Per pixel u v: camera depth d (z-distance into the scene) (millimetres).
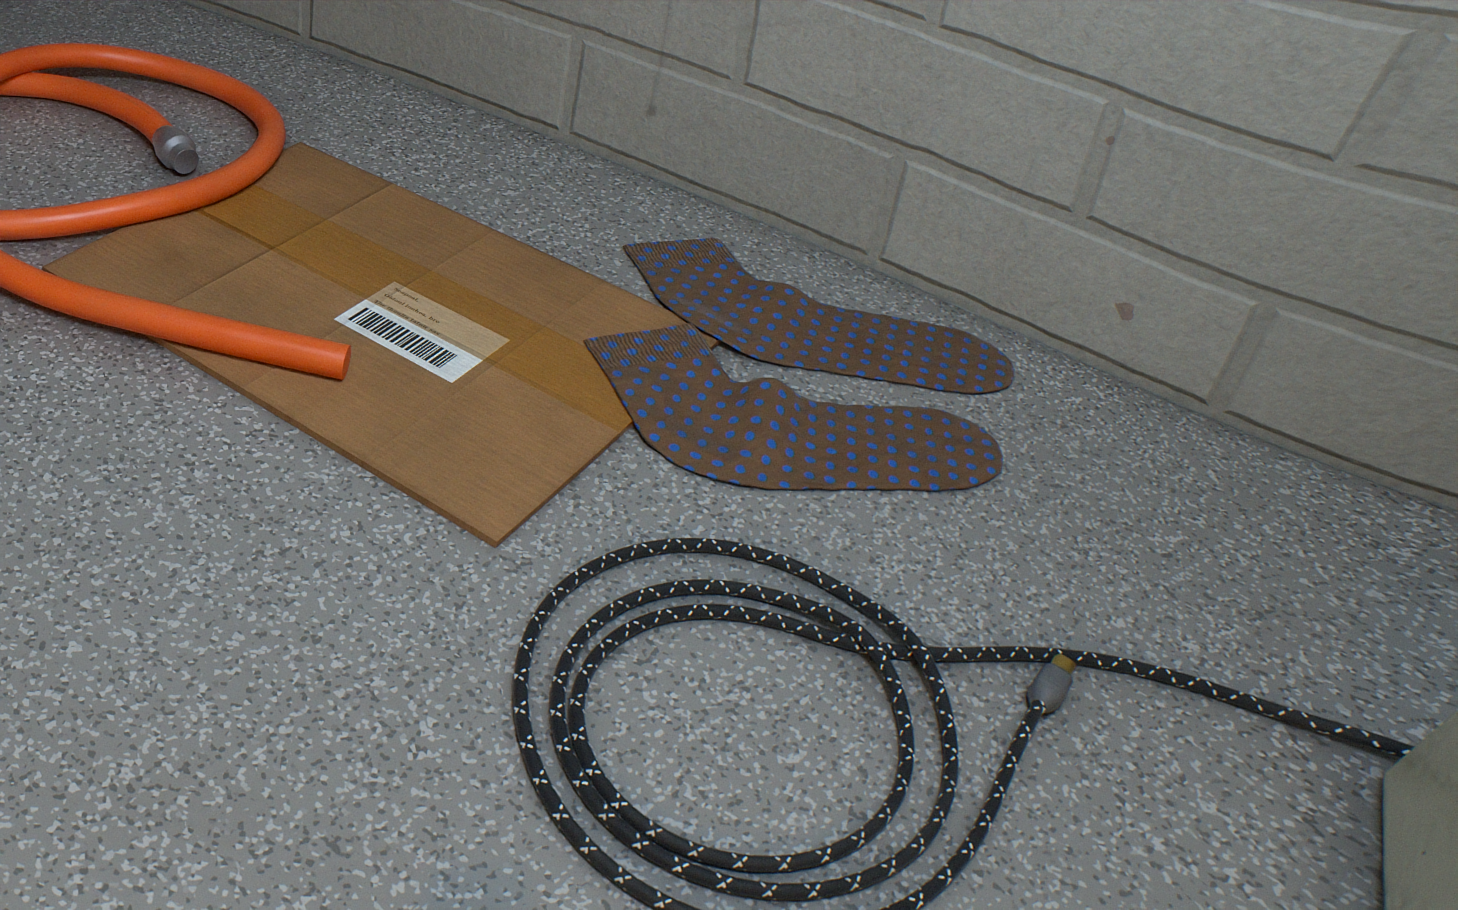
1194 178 562
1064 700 451
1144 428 585
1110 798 410
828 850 405
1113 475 558
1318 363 544
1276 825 395
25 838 446
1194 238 571
